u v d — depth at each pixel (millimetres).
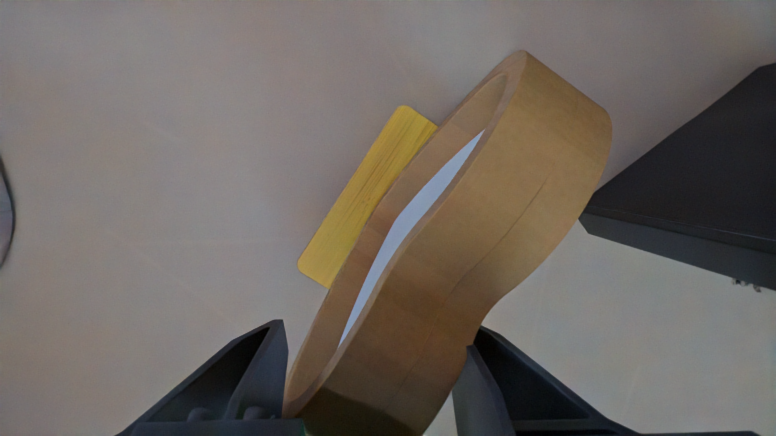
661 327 257
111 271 236
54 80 221
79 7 216
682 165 202
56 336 240
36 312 237
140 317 240
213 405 101
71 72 220
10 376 242
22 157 225
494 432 77
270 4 220
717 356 261
